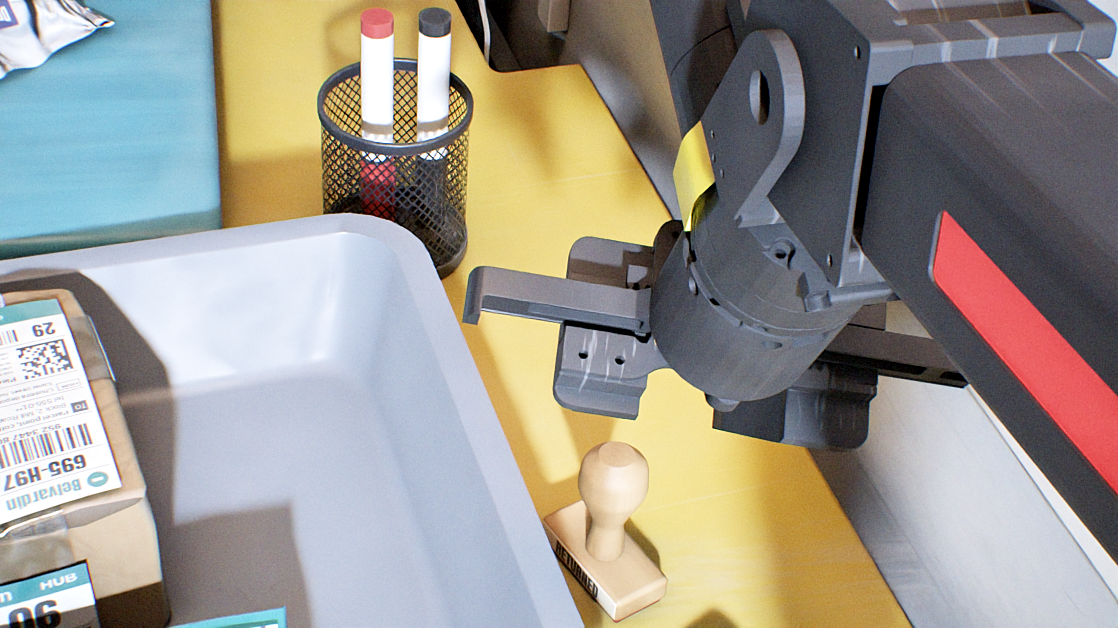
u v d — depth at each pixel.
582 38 1.172
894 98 0.356
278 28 1.117
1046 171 0.319
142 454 0.821
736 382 0.528
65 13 0.988
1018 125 0.335
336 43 1.109
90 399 0.719
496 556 0.718
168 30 1.006
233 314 0.848
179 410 0.845
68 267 0.812
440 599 0.765
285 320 0.858
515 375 0.890
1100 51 0.370
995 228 0.319
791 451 0.864
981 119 0.337
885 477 0.836
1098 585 0.672
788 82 0.385
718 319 0.496
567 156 1.037
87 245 0.863
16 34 0.967
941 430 0.774
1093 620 0.680
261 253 0.838
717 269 0.477
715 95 0.429
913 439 0.802
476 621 0.733
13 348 0.738
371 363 0.862
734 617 0.781
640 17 1.058
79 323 0.757
